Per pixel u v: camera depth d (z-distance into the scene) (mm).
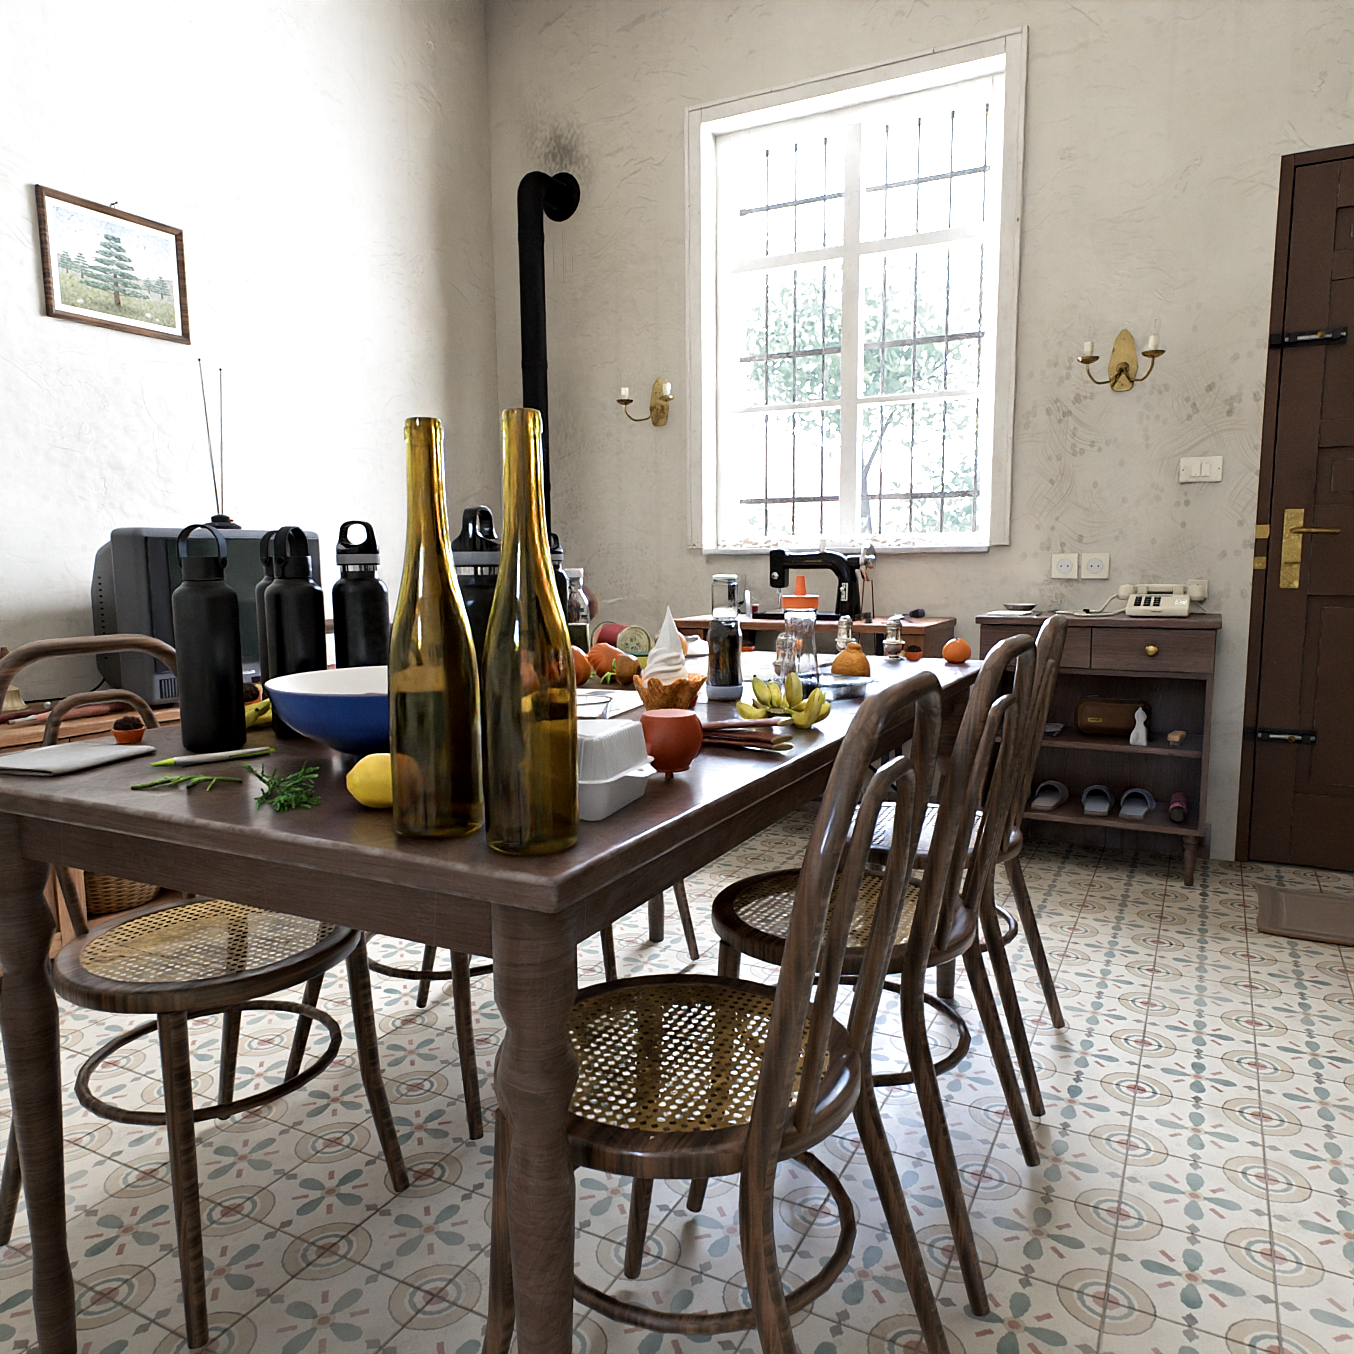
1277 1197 1581
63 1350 1271
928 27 3417
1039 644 1737
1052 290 3333
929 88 3539
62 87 2720
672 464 4049
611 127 4000
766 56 3682
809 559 3538
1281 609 3143
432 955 2192
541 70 4115
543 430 4039
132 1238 1506
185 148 3042
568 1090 853
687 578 4077
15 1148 1442
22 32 2626
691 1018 1192
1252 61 3014
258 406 3313
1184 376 3187
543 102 4128
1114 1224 1518
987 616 3173
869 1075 1184
